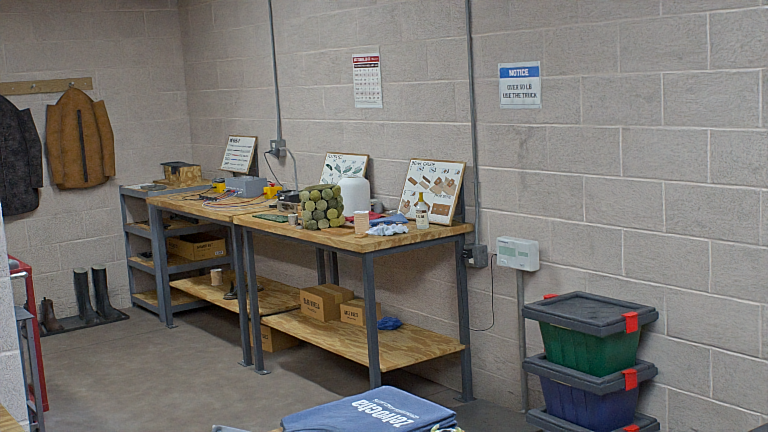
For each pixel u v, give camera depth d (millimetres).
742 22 3139
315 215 4505
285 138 5904
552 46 3879
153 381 5230
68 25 6555
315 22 5406
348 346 4636
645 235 3613
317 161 5613
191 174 6563
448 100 4496
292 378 5127
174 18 6991
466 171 4459
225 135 6632
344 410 2241
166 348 5857
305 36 5522
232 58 6369
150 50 6909
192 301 6626
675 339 3566
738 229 3266
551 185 3999
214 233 7037
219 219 5312
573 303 3752
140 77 6884
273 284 6105
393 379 5003
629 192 3648
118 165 6852
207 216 5448
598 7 3646
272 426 4448
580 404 3583
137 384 5196
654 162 3527
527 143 4085
